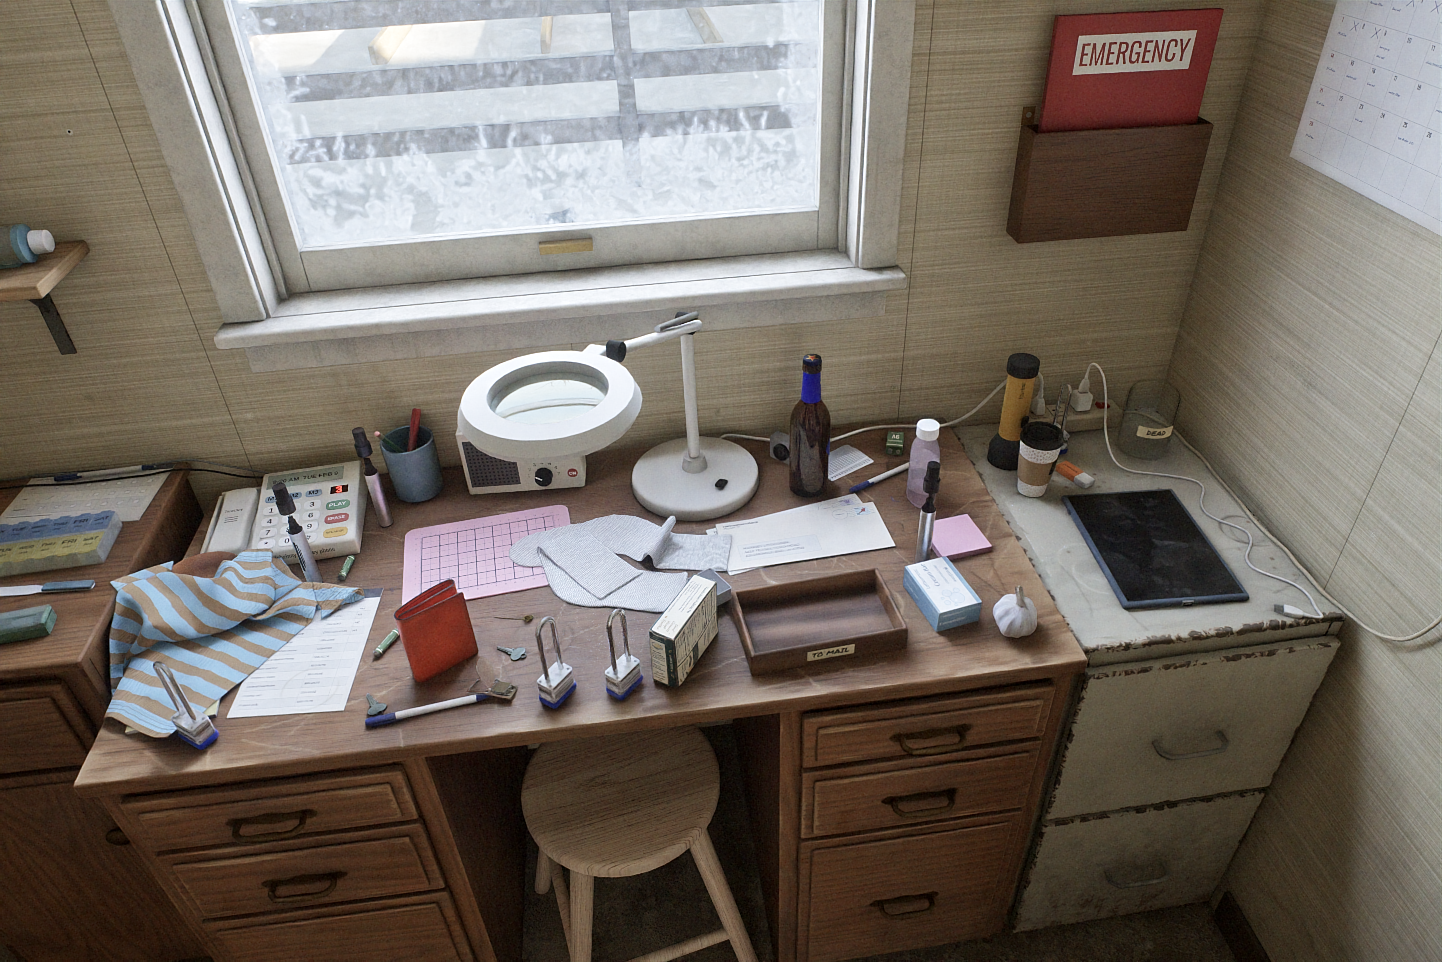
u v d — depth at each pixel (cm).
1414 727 117.2
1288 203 130.2
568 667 113.3
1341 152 118.5
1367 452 120.6
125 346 136.4
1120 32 126.6
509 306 137.2
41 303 129.7
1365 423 120.5
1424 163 106.3
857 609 124.6
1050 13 127.1
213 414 144.6
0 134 117.8
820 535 137.4
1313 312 127.7
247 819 112.2
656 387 152.7
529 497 147.1
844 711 117.6
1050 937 163.8
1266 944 152.1
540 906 171.1
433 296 140.7
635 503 145.2
